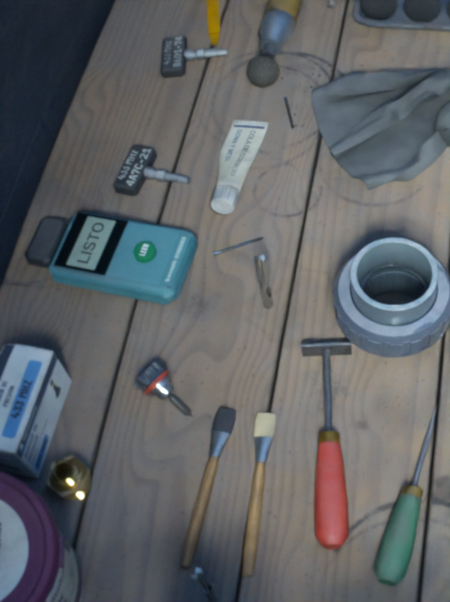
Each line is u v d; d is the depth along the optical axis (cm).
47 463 77.7
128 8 109.0
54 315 85.8
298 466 77.9
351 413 80.5
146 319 85.6
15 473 77.2
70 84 104.2
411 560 73.4
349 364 83.1
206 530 74.8
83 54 106.9
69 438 79.0
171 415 80.4
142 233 87.4
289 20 102.8
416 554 73.7
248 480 77.2
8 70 87.6
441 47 104.6
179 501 76.1
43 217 92.0
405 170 93.4
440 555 73.7
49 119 99.5
